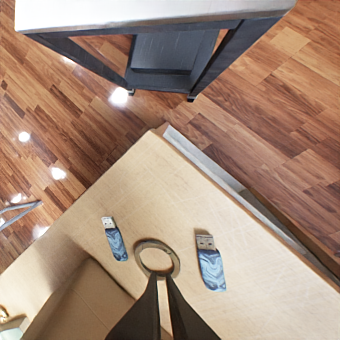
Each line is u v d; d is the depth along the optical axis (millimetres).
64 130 1275
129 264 204
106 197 202
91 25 223
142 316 90
